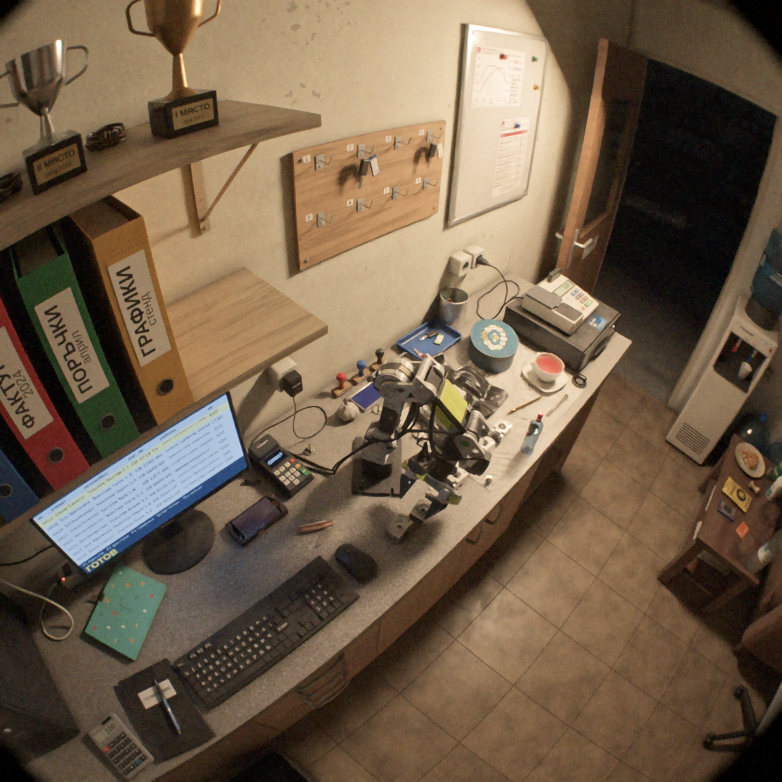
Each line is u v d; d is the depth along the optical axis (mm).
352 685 1582
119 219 512
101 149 536
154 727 708
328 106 903
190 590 975
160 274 852
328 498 1181
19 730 493
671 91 5454
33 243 487
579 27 1345
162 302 575
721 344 1932
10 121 458
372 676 1612
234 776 1025
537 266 2197
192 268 902
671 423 2583
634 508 2160
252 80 743
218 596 972
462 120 1203
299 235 1048
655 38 1566
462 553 1466
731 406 2009
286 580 996
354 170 1051
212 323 852
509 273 1977
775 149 1398
